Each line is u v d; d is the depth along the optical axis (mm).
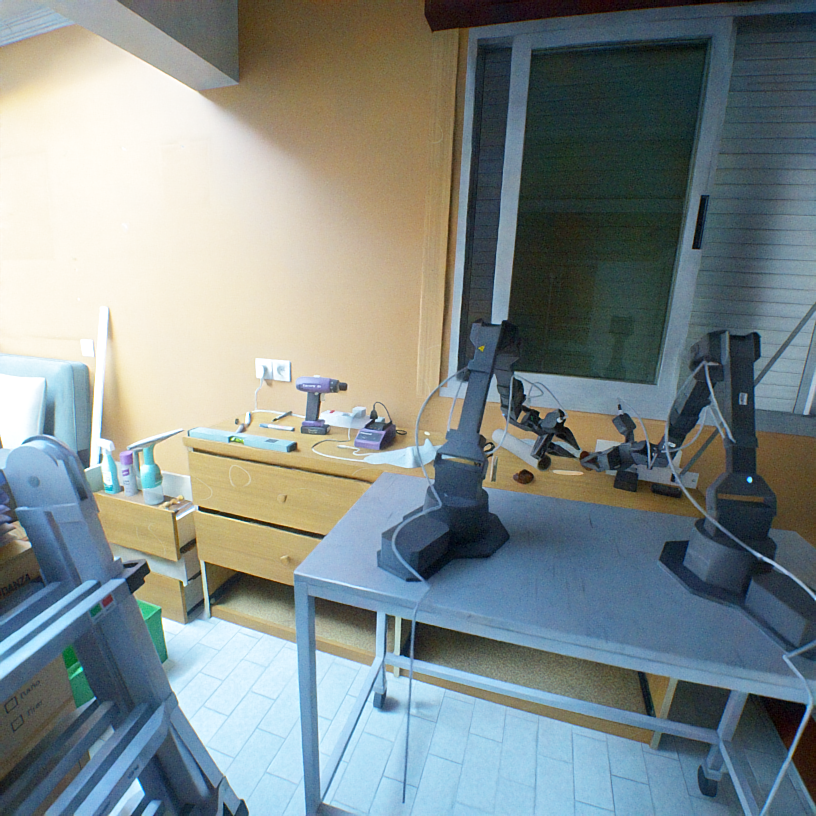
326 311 1673
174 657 1467
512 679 1390
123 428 2169
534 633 618
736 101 1260
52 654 599
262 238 1685
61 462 703
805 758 1153
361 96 1448
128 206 1848
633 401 1406
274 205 1637
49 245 2047
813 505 1311
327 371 1731
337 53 1438
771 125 1246
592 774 1138
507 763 1165
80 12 1133
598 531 885
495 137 1492
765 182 1285
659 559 775
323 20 1425
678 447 935
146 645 798
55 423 1985
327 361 1721
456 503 808
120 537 1616
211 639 1557
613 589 702
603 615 641
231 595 1730
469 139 1374
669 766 1158
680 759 1177
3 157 2017
